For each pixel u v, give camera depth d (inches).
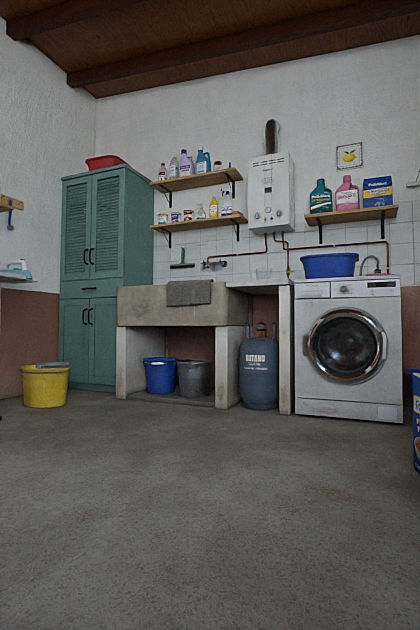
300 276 110.80
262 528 37.93
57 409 92.90
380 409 79.31
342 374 81.38
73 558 32.94
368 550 34.23
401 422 77.63
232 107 121.92
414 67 100.62
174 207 129.24
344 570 31.40
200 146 120.27
